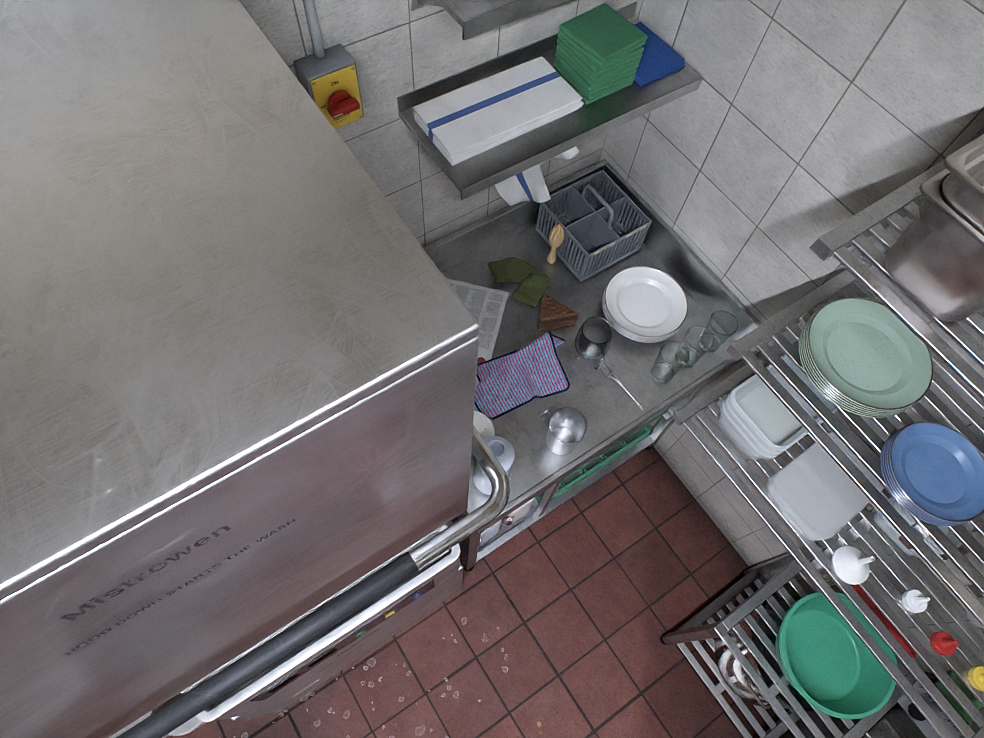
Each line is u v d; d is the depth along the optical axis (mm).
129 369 483
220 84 625
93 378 478
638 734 2032
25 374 477
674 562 2284
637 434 2371
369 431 558
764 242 1462
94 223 542
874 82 1065
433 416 622
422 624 2148
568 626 2169
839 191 1228
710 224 1588
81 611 507
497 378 1616
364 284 528
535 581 2230
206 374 484
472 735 2008
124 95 612
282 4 952
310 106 617
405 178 1430
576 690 2081
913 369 1114
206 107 610
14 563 416
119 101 608
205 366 487
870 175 1155
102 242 534
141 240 537
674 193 1647
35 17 658
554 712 2049
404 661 2094
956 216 718
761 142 1330
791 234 1382
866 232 915
